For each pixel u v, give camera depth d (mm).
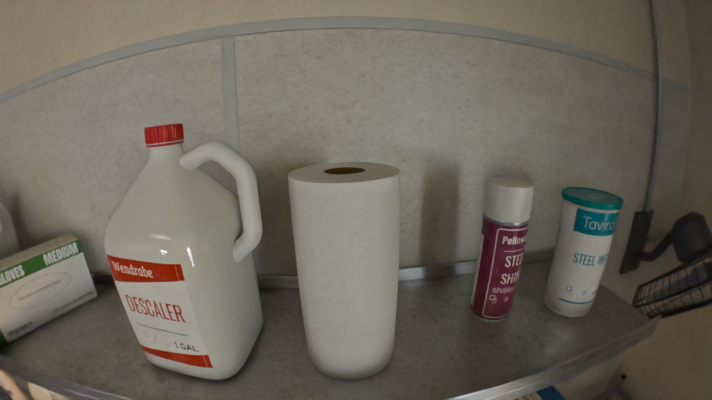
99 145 414
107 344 318
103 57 371
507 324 368
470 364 308
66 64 368
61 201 430
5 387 317
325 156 454
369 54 418
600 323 322
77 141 406
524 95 450
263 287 493
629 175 514
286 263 497
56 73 363
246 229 297
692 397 379
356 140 451
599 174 504
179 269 244
